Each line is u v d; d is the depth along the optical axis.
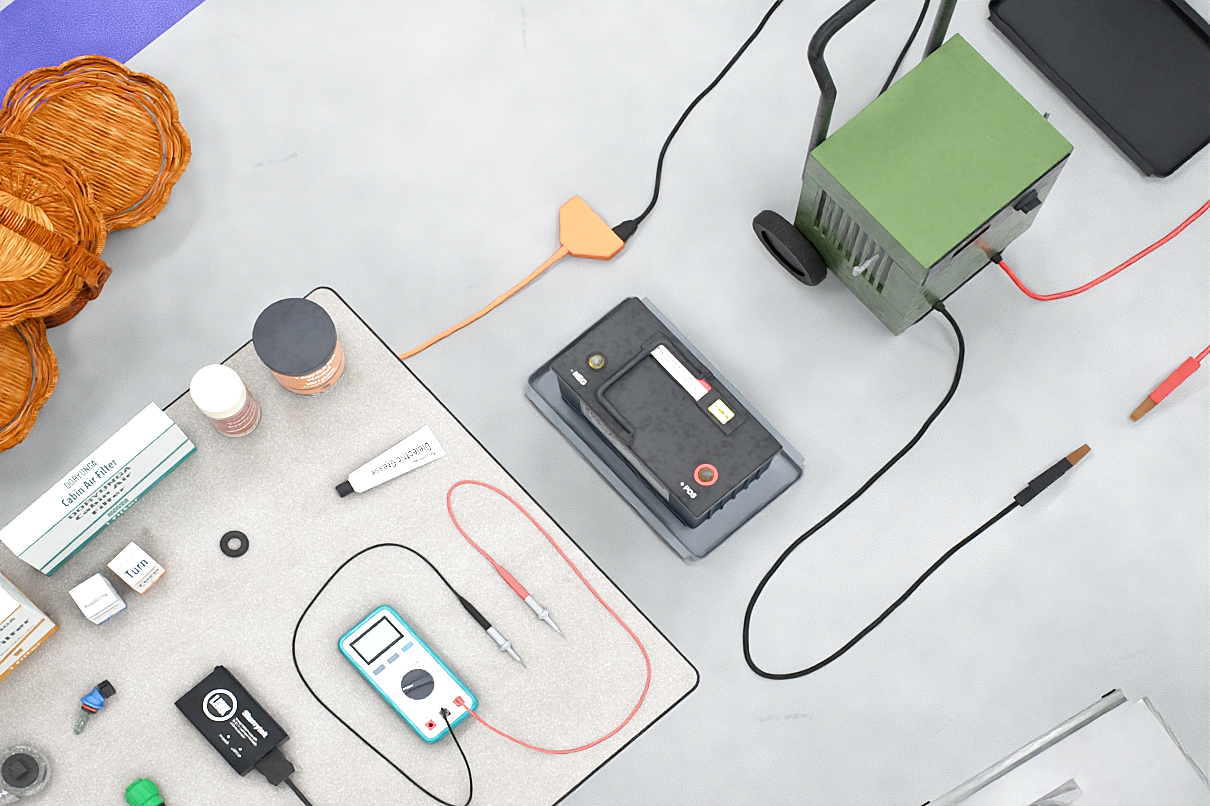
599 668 4.081
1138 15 5.011
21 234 4.448
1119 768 3.883
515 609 4.097
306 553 4.115
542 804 4.048
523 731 4.066
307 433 4.146
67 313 4.889
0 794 4.028
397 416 4.149
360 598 4.102
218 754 4.065
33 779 4.028
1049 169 4.401
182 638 4.095
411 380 4.158
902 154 4.397
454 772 4.057
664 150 4.971
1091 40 5.003
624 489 4.845
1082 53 4.999
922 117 4.407
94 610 4.017
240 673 4.085
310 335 3.967
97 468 3.921
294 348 3.964
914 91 4.414
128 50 5.021
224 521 4.124
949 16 4.293
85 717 4.076
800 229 4.817
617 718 4.068
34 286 4.648
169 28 5.027
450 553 4.112
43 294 4.834
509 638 4.090
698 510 4.646
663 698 4.073
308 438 4.144
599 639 4.088
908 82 4.417
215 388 3.955
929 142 4.400
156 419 3.933
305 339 3.966
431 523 4.120
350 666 4.085
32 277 4.652
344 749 4.064
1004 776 3.882
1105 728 3.893
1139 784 3.879
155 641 4.094
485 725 4.012
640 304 4.707
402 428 4.146
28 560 3.959
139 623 4.099
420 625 4.094
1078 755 3.887
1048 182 4.501
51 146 4.888
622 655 4.084
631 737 4.063
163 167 4.886
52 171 4.680
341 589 4.105
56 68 4.877
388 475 4.115
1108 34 5.005
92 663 4.089
